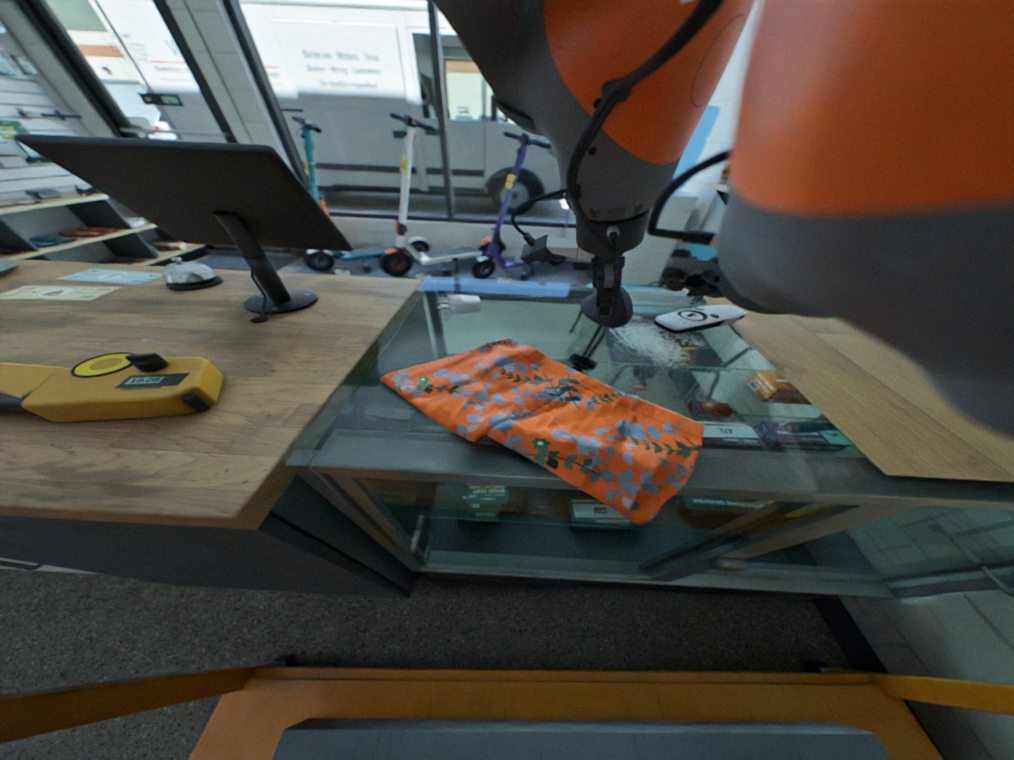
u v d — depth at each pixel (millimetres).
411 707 602
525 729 531
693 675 660
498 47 231
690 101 223
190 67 2212
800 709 619
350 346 465
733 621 891
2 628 820
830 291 69
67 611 853
